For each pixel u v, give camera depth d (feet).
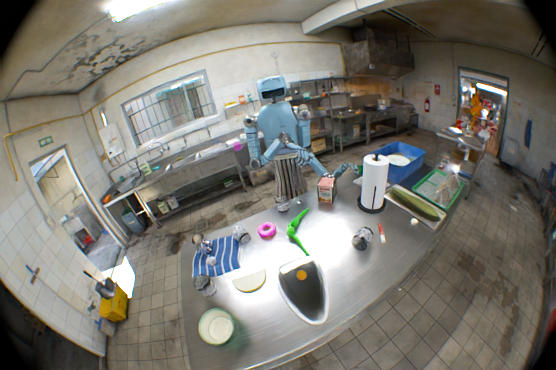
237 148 8.336
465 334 1.637
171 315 4.092
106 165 7.066
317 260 2.418
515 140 4.481
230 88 8.631
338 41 9.393
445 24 4.007
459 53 6.241
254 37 7.607
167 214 8.355
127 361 2.275
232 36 7.139
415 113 13.658
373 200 2.815
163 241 7.340
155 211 9.751
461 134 5.331
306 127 3.822
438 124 12.013
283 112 3.496
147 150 8.077
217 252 2.886
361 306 1.676
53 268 1.951
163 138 8.254
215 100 8.613
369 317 3.346
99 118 5.793
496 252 2.719
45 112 2.103
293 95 8.551
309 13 6.508
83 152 5.187
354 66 9.708
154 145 8.165
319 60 9.705
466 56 5.781
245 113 9.660
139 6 2.111
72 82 3.048
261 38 7.775
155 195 7.505
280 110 3.490
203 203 9.653
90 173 5.674
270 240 2.939
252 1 4.548
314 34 8.547
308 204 3.561
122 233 7.380
